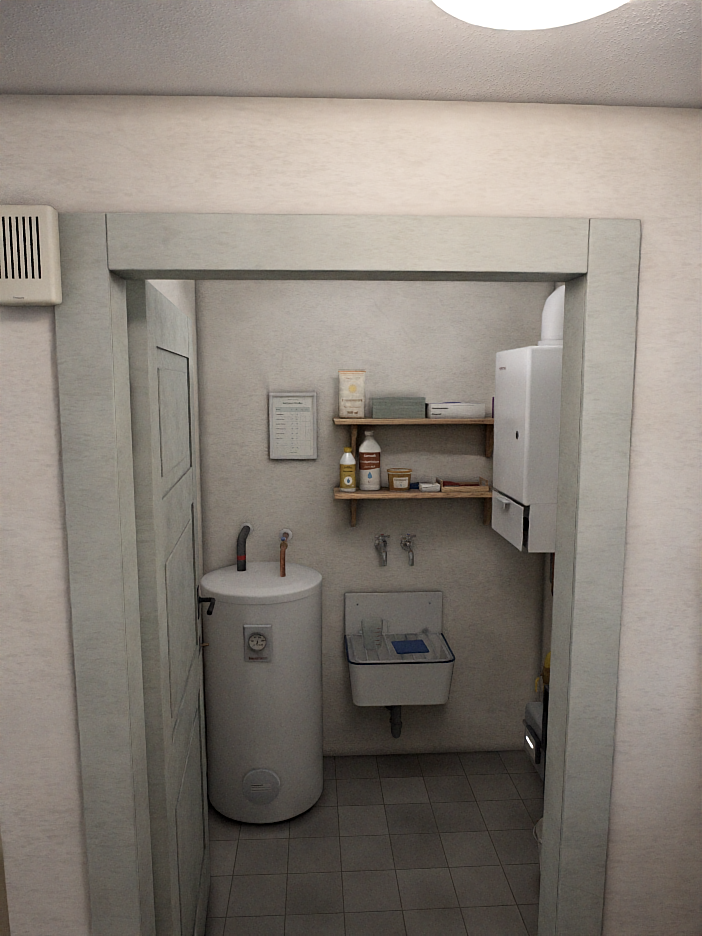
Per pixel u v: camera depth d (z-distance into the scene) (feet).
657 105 3.852
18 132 3.714
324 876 8.081
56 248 3.721
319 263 3.853
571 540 4.232
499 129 3.847
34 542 4.011
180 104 3.740
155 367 4.706
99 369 3.864
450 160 3.855
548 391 7.800
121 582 4.034
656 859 4.506
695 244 3.990
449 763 10.535
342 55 3.280
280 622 8.618
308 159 3.814
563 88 3.641
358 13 2.903
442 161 3.854
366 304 9.879
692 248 3.992
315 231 3.829
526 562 10.512
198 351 9.839
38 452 3.945
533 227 3.890
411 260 3.878
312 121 3.789
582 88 3.639
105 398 3.887
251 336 9.851
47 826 4.247
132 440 4.465
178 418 5.967
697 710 4.379
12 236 3.644
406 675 9.420
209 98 3.744
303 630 8.836
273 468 10.116
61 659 4.112
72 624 4.048
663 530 4.208
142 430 4.465
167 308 5.347
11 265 3.662
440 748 10.838
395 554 10.385
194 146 3.773
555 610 4.522
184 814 5.826
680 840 4.497
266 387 9.957
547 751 4.688
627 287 3.962
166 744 4.873
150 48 3.198
